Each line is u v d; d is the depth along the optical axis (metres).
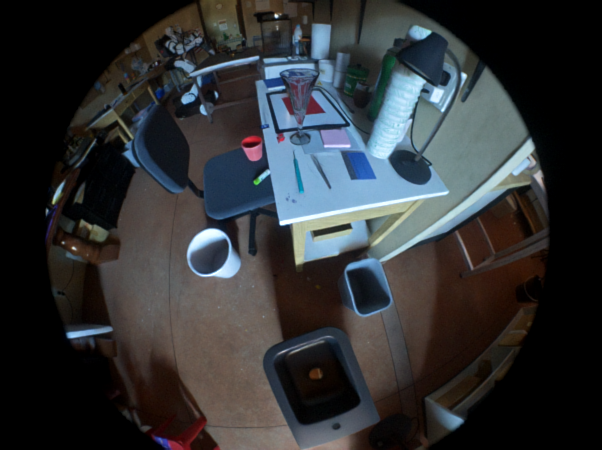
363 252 0.975
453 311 0.899
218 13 2.725
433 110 0.336
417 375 0.745
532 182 0.357
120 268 1.057
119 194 1.269
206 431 0.591
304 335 0.587
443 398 0.547
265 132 0.468
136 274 1.043
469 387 0.489
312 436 0.398
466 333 0.813
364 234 0.887
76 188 0.793
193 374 0.776
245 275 1.060
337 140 0.431
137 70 1.497
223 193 0.747
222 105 1.667
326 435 0.398
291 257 1.108
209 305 0.975
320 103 0.541
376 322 0.921
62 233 0.600
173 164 0.503
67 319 0.619
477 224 1.072
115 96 1.311
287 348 0.566
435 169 0.410
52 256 0.611
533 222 0.949
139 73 1.684
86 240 0.911
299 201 0.358
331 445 0.574
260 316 0.955
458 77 0.152
